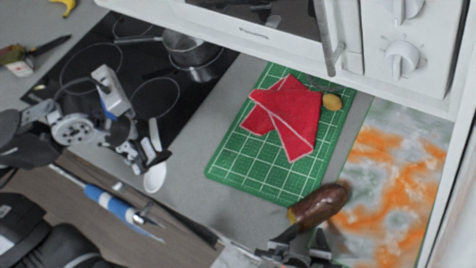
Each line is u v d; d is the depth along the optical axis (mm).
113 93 599
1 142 551
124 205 1167
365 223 916
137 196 1219
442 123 1064
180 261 1720
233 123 1119
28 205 646
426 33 444
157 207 1180
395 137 1049
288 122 1081
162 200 995
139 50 1336
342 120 1093
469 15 392
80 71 1298
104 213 1888
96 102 1208
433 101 544
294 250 893
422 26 439
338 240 898
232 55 1283
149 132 769
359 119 1094
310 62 608
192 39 1340
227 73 1244
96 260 637
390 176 983
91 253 648
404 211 926
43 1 1576
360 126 1079
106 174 1147
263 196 977
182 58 1236
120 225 1844
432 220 330
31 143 580
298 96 1126
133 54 1326
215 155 1060
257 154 1051
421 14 426
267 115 1118
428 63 481
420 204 933
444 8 406
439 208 304
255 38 617
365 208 938
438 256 173
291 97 1127
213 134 1106
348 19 485
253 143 1073
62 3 1554
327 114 1110
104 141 635
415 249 870
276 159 1037
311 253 784
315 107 1100
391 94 558
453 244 123
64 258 627
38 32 1455
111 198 1182
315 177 996
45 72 1318
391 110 1103
